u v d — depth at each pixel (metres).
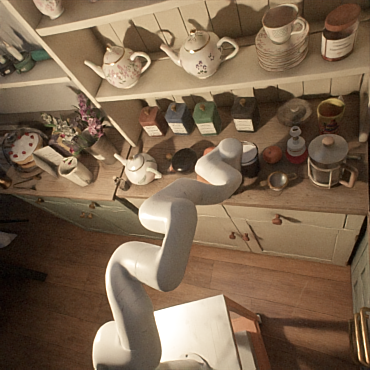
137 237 2.261
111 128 1.612
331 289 1.662
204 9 0.964
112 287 0.627
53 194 1.536
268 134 1.199
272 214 1.170
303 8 0.915
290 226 1.248
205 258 1.994
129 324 0.613
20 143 1.661
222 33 1.025
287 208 1.049
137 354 0.631
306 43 0.836
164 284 0.582
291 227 1.257
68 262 2.388
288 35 0.809
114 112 1.279
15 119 1.846
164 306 1.947
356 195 0.975
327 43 0.798
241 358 1.388
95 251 2.343
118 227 1.993
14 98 1.734
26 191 1.621
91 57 1.146
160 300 1.974
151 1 0.766
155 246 0.639
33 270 2.286
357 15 0.743
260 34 0.874
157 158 1.356
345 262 1.540
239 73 0.946
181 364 0.811
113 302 0.619
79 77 1.093
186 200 0.640
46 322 2.213
